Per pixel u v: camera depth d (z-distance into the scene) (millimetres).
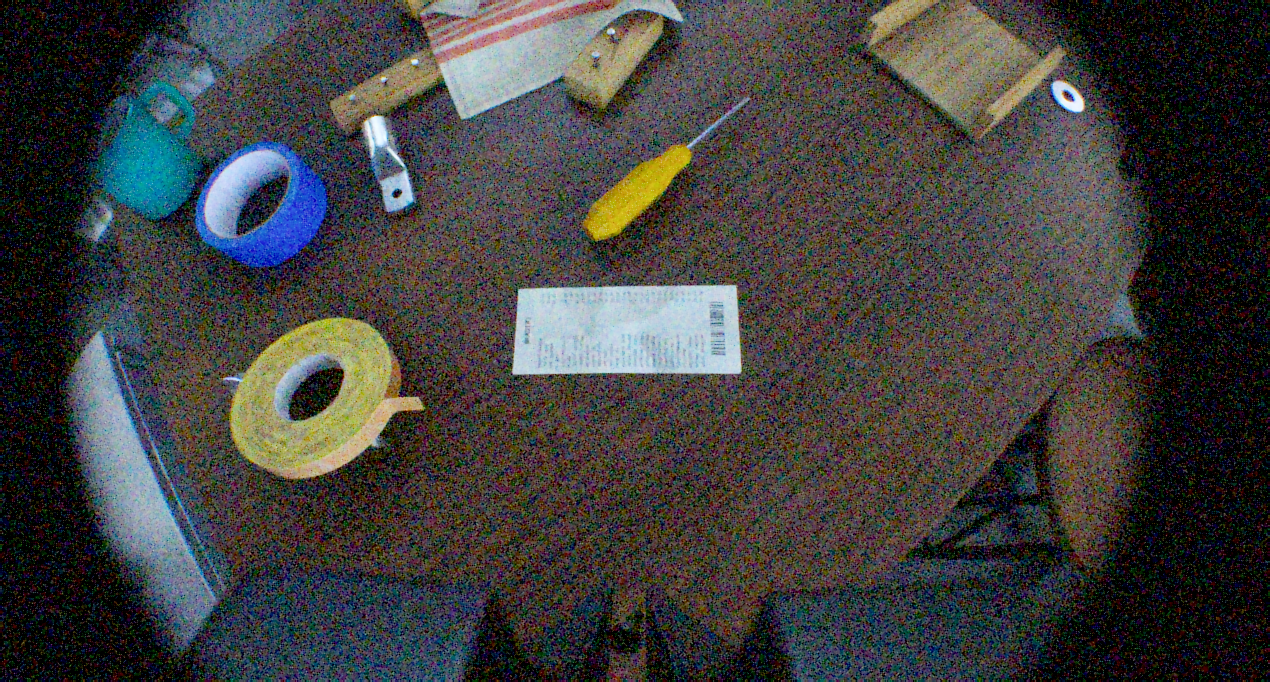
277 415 281
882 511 278
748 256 334
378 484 303
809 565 273
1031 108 359
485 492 298
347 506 300
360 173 379
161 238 378
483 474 301
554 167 367
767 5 406
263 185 384
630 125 374
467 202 363
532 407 312
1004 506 823
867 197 342
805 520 280
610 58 369
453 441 309
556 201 357
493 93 392
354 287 348
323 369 330
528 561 284
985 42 375
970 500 985
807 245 333
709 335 318
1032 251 321
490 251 349
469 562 286
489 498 296
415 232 358
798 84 377
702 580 274
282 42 440
